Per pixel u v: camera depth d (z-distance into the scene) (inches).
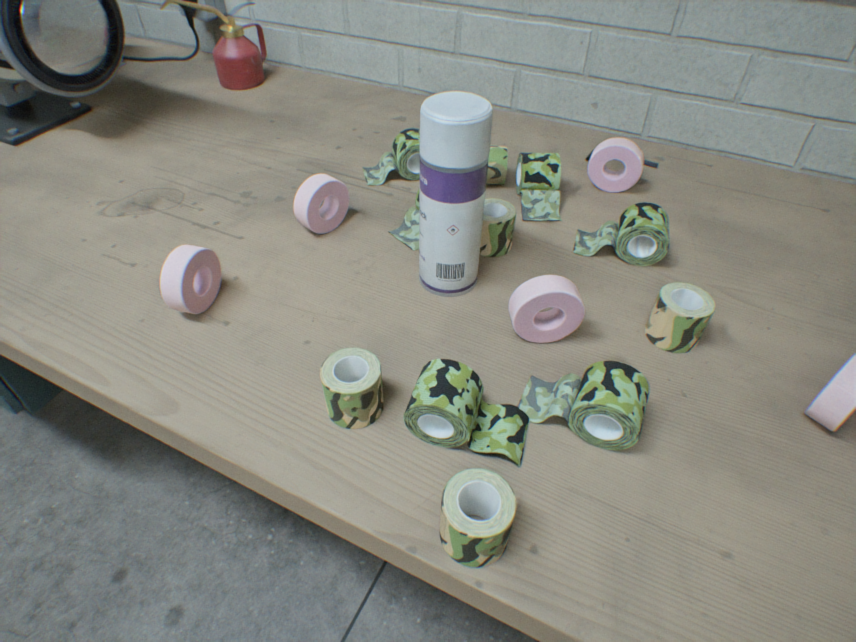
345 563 49.82
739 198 29.06
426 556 15.42
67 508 53.59
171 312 22.68
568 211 28.13
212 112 36.96
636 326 22.07
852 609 14.33
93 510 53.45
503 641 45.17
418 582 48.61
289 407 19.17
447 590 15.95
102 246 26.01
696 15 28.86
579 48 32.55
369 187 29.85
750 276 24.35
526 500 16.64
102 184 30.17
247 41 38.69
